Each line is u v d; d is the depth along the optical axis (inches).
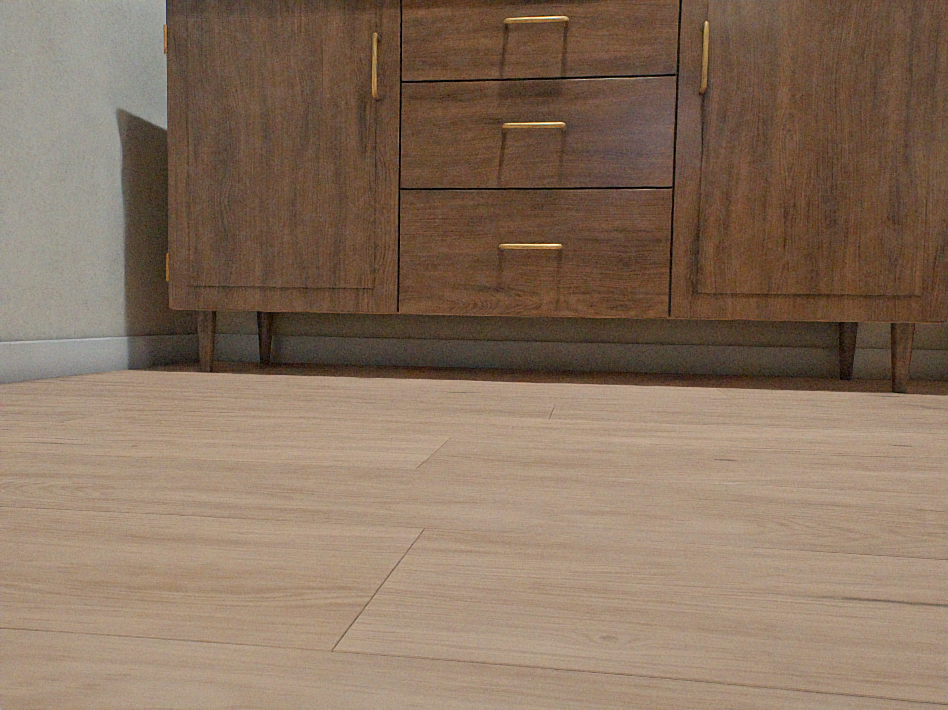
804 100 60.60
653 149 62.41
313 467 28.28
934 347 76.99
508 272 64.50
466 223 64.77
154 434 35.18
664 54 61.93
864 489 26.41
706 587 16.45
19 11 59.02
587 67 62.79
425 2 64.31
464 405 48.39
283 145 66.48
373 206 65.68
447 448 32.75
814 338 78.46
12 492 23.86
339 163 65.89
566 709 11.27
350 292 66.43
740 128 61.34
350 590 15.87
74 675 12.11
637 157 62.61
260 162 66.84
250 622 14.19
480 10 63.73
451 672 12.35
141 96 74.72
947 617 15.16
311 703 11.32
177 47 67.42
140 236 74.98
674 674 12.43
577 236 63.57
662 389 61.81
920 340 77.13
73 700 11.35
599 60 62.64
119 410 43.21
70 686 11.77
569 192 63.48
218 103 67.08
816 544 19.80
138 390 53.92
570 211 63.55
